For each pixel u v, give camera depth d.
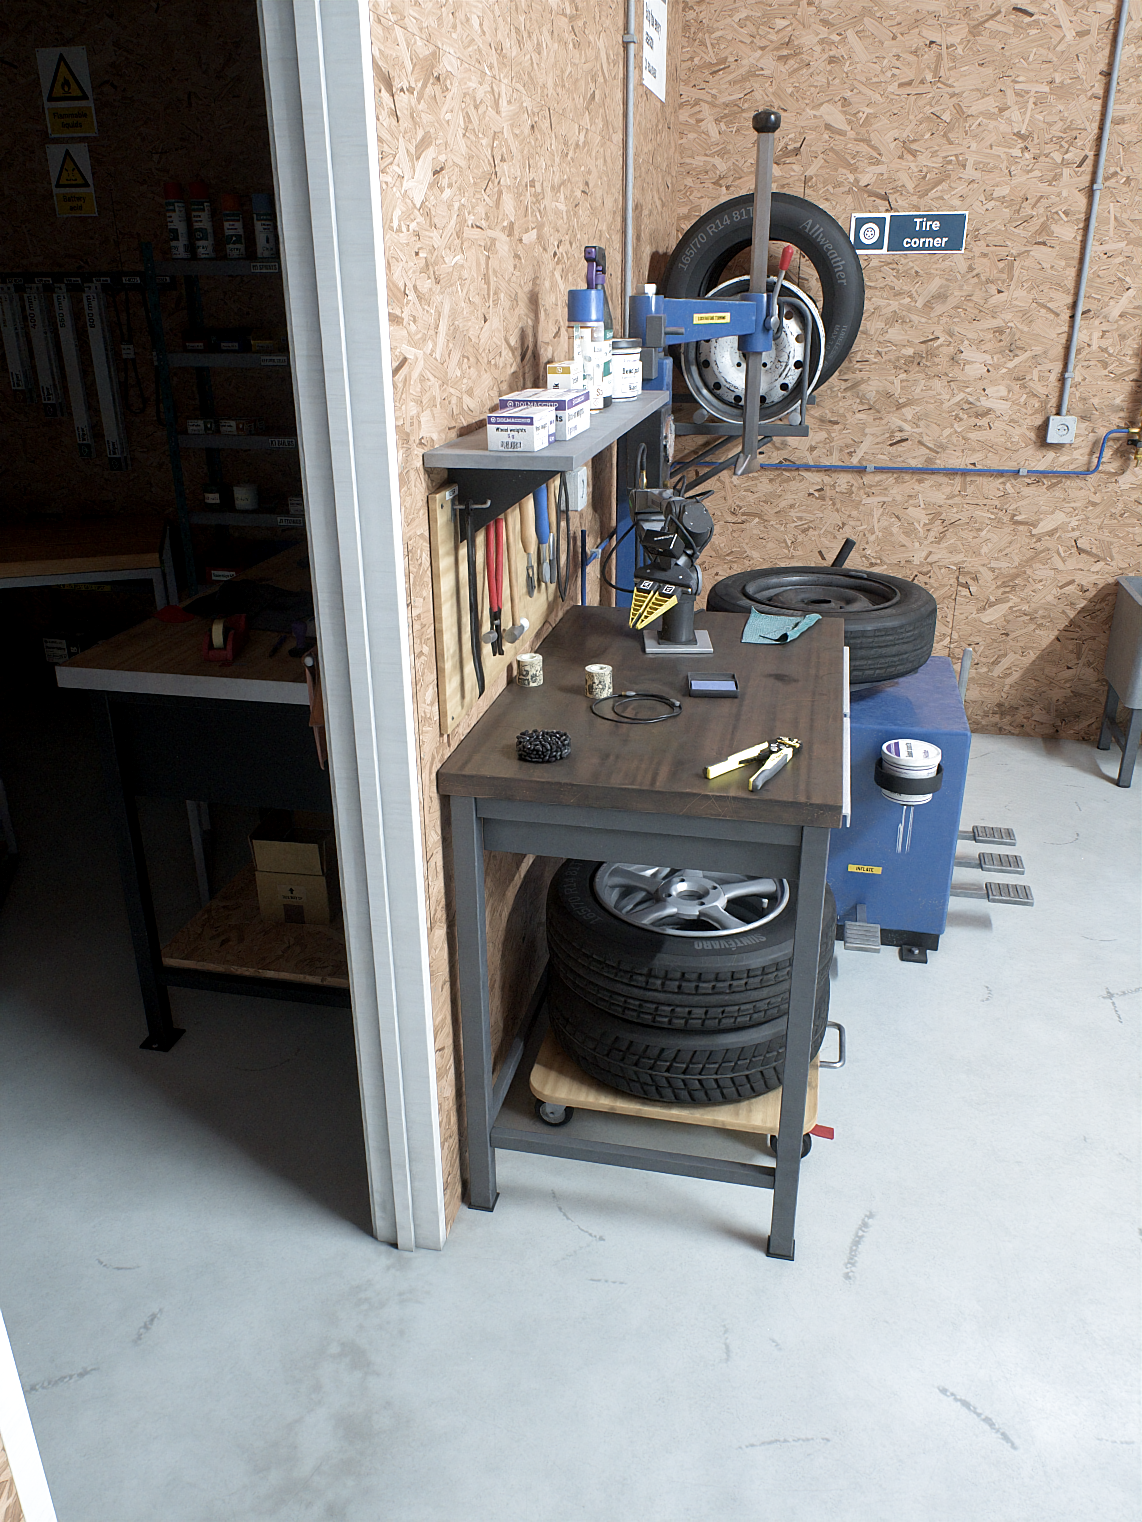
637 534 2.673
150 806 3.781
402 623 1.613
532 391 1.826
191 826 3.042
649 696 2.111
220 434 4.219
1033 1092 2.432
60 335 4.398
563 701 2.090
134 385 4.515
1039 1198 2.155
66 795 3.867
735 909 2.496
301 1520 1.609
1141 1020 2.661
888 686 2.996
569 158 2.351
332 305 1.445
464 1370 1.827
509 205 1.963
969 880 3.277
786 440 4.065
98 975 2.869
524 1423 1.742
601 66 2.575
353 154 1.383
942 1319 1.908
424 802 1.767
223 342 4.129
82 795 3.866
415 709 1.694
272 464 4.515
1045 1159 2.249
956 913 3.110
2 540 2.910
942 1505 1.621
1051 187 3.606
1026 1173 2.214
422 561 1.674
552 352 2.337
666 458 2.730
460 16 1.653
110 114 4.143
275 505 4.348
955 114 3.588
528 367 2.165
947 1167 2.231
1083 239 3.641
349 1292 1.969
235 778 2.335
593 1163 2.249
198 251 4.006
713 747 1.882
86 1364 1.843
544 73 2.115
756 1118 2.174
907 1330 1.889
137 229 4.279
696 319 2.833
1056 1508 1.616
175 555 4.473
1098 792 3.819
